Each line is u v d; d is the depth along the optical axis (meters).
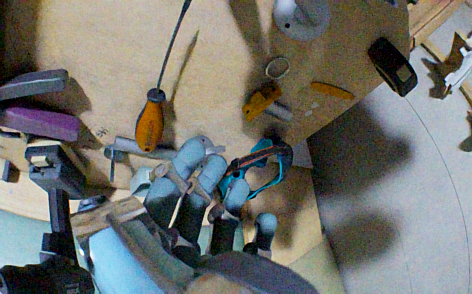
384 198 0.746
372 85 0.272
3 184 0.116
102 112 0.169
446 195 0.478
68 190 0.175
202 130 0.257
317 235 0.792
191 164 0.095
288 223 0.647
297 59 0.191
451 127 0.503
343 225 0.874
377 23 0.156
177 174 0.088
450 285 0.245
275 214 0.580
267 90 0.213
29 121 0.096
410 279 0.478
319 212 0.998
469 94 0.381
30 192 0.171
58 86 0.099
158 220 0.066
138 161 0.274
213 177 0.113
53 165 0.148
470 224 0.301
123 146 0.206
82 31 0.091
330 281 0.690
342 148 0.979
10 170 0.134
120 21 0.102
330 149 1.032
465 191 0.384
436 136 0.575
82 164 0.216
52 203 0.145
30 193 0.170
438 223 0.474
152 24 0.116
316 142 1.107
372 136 0.858
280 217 0.624
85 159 0.223
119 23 0.103
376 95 0.863
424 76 0.635
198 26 0.132
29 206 0.158
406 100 0.724
